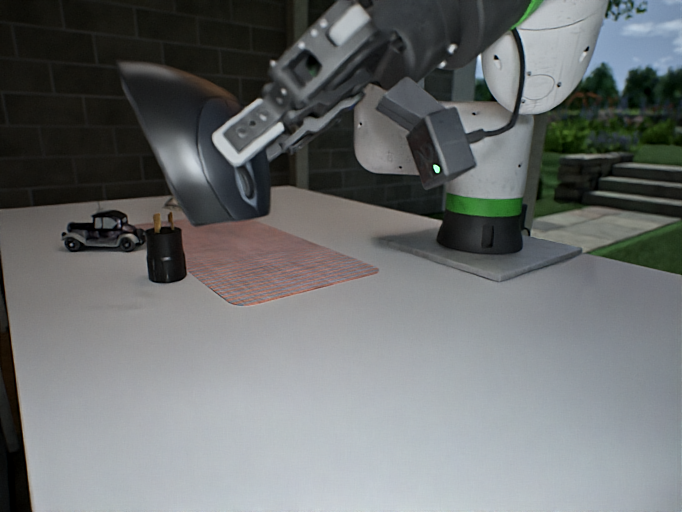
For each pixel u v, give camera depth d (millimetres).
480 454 311
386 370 415
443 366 424
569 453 314
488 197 737
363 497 274
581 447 320
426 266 723
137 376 398
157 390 378
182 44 3106
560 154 7798
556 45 372
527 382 400
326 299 580
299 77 258
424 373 412
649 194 5752
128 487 278
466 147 279
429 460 305
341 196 4306
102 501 267
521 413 357
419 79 294
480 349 458
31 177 2760
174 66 3106
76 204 1187
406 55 271
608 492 281
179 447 313
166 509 263
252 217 278
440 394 380
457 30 282
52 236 862
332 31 228
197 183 252
